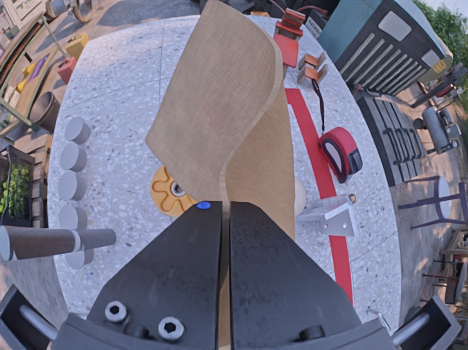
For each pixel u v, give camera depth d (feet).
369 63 1.479
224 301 0.260
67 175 0.610
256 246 0.197
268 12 3.100
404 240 4.085
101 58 0.902
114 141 0.791
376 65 1.500
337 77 1.235
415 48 1.055
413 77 1.618
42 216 2.204
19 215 1.612
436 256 4.367
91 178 0.722
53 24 3.900
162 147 0.727
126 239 0.695
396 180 1.554
